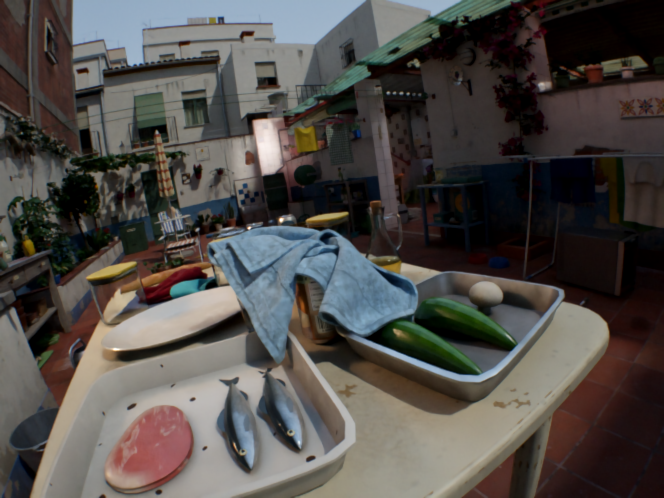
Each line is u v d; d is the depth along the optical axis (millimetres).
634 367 1147
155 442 268
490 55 2820
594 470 769
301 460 254
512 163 3025
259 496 200
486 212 3398
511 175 3077
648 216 1517
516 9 2212
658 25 2575
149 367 382
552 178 2051
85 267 3755
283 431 275
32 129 3240
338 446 221
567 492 734
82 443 253
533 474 453
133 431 281
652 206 1490
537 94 2560
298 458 256
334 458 211
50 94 4386
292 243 466
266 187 7478
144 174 8049
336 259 445
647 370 1098
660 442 750
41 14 3514
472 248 3456
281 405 305
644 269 2088
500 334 365
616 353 1279
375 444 267
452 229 3989
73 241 4939
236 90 10371
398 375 363
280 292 414
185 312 651
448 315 410
